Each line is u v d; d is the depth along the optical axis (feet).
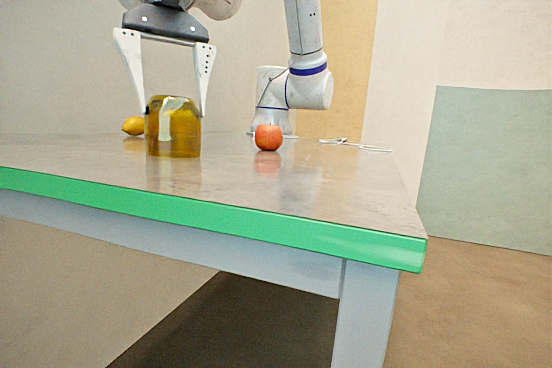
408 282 5.678
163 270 3.987
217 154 1.618
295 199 0.766
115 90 2.883
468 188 7.812
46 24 2.248
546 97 6.905
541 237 7.467
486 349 3.972
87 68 2.565
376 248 0.587
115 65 2.834
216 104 4.640
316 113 8.716
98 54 2.643
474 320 4.593
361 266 0.638
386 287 0.629
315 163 1.558
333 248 0.615
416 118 7.896
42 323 2.520
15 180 0.902
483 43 7.073
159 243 0.806
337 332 0.687
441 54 7.412
